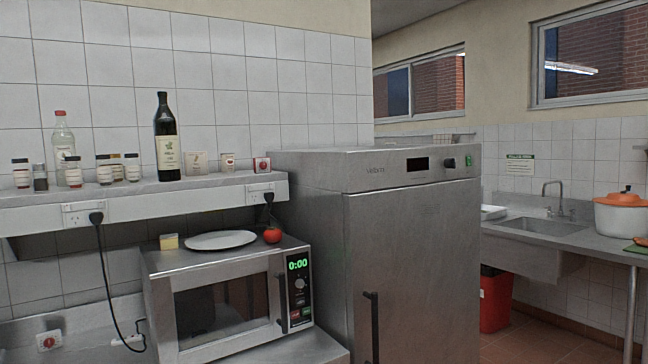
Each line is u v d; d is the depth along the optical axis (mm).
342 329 1200
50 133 1236
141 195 1132
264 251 1190
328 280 1249
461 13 3364
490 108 3206
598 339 2618
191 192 1211
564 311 2818
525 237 2324
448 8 3473
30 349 1205
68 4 1235
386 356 1231
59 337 1209
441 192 1317
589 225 2502
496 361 2466
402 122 4164
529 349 2584
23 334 1221
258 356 1125
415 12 3554
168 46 1413
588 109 2553
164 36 1403
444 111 3769
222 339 1105
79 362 1123
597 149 2528
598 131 2513
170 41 1415
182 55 1442
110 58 1313
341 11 1819
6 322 1195
